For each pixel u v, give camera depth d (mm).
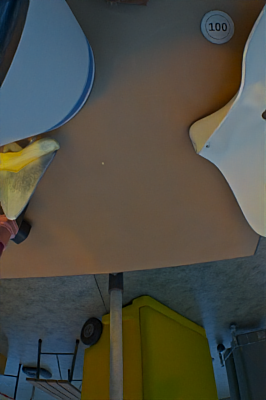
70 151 187
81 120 172
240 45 140
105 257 258
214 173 200
